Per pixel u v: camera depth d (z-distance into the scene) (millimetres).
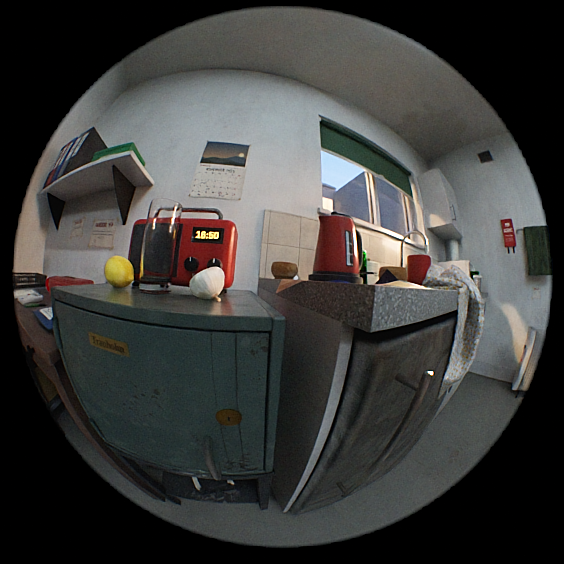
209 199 640
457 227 959
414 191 1205
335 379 158
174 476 172
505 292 522
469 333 212
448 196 922
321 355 187
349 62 439
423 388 98
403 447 211
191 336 143
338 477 130
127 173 397
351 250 457
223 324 152
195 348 144
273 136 722
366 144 993
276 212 722
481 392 390
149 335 129
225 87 606
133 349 121
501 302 566
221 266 290
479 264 890
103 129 318
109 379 102
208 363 148
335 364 158
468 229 1003
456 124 475
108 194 458
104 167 288
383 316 124
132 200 518
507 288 497
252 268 701
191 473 116
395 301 129
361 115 974
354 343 165
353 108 950
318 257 494
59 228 298
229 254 307
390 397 138
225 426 149
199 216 629
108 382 101
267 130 711
